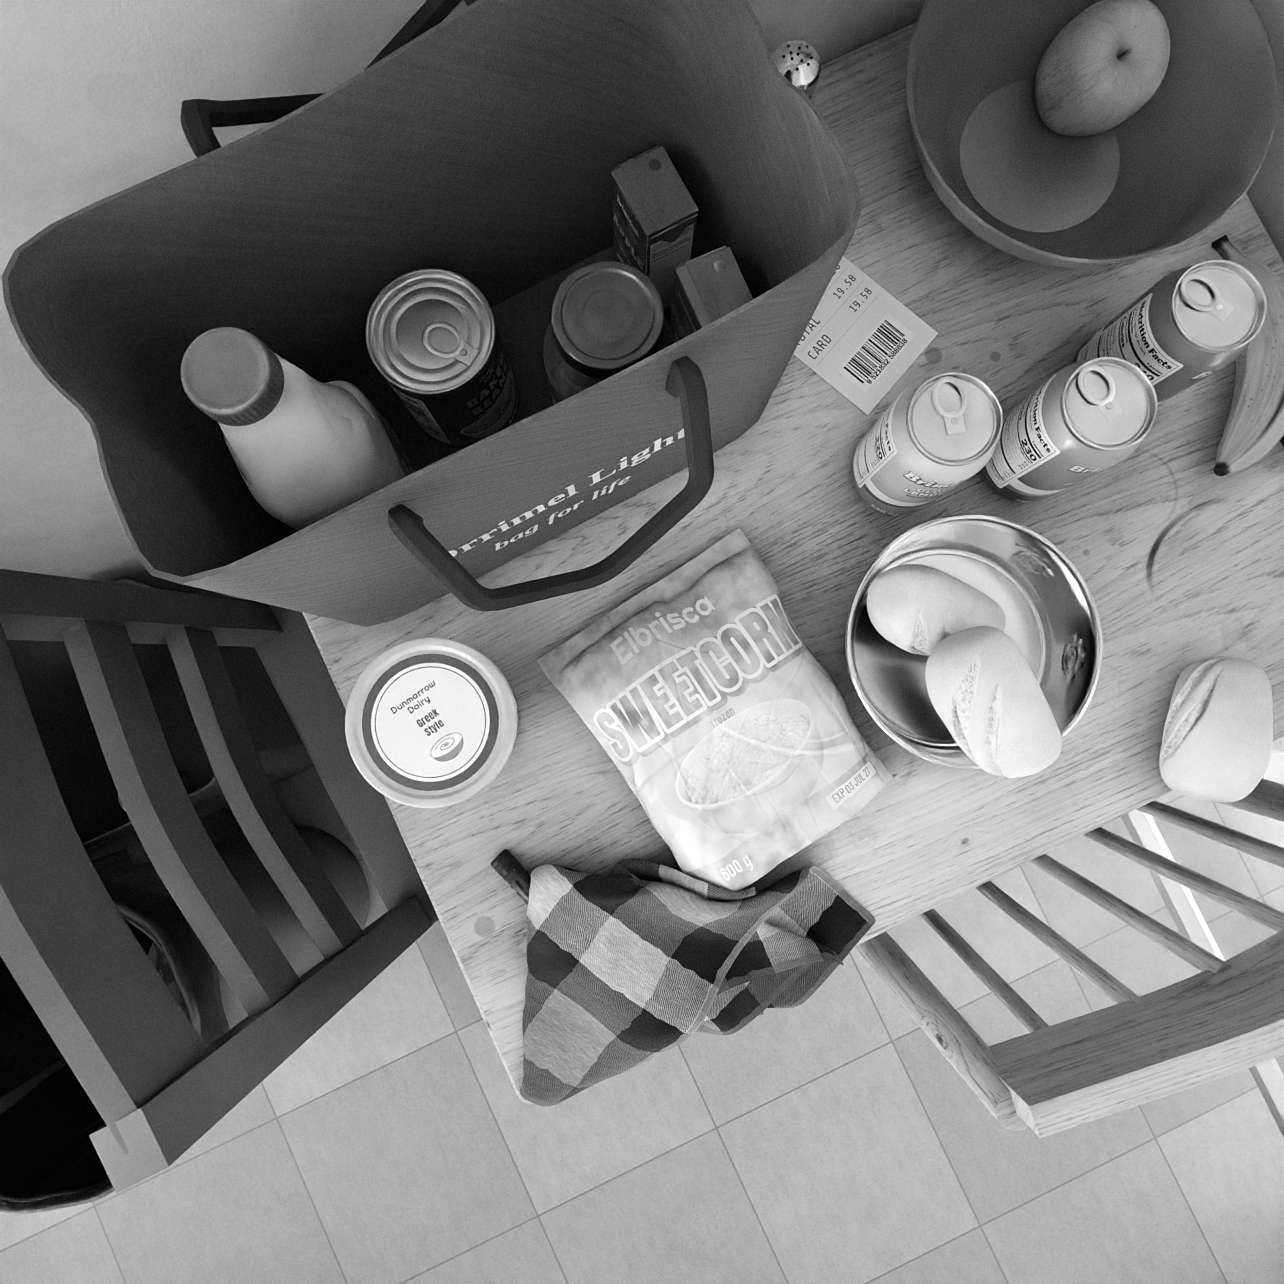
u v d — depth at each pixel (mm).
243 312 469
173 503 405
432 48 372
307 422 402
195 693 706
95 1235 1259
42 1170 766
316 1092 1275
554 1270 1258
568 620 586
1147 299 503
